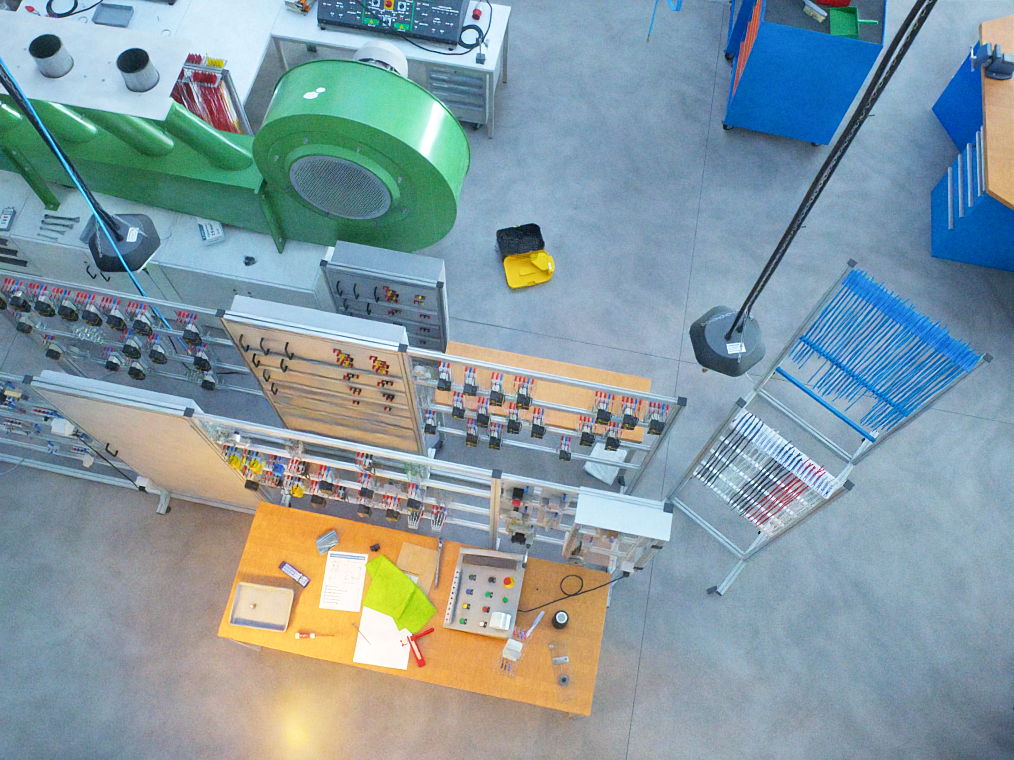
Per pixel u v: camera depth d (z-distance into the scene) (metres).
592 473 5.573
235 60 5.922
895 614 5.267
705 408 5.779
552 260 6.062
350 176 4.357
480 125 6.638
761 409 5.783
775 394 5.827
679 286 6.140
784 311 6.077
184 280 5.291
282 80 4.318
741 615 5.252
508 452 5.635
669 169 6.535
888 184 6.520
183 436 3.984
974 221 5.821
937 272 6.225
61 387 3.715
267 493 5.072
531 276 6.134
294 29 6.040
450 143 4.344
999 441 5.722
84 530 5.384
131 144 4.722
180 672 5.066
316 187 4.607
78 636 5.133
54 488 5.486
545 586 4.533
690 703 5.049
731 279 6.170
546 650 4.406
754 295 3.449
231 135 4.858
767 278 3.324
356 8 5.938
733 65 6.769
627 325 6.012
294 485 4.394
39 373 5.795
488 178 6.474
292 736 4.941
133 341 4.352
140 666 5.074
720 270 6.198
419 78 6.838
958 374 4.157
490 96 6.180
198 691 5.026
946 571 5.376
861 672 5.131
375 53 4.636
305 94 4.104
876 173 6.558
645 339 5.972
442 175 4.261
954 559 5.406
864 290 4.202
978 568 5.386
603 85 6.842
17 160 4.930
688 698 5.059
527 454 5.632
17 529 5.378
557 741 4.956
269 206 4.836
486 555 4.462
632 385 4.989
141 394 3.752
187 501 5.470
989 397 5.846
